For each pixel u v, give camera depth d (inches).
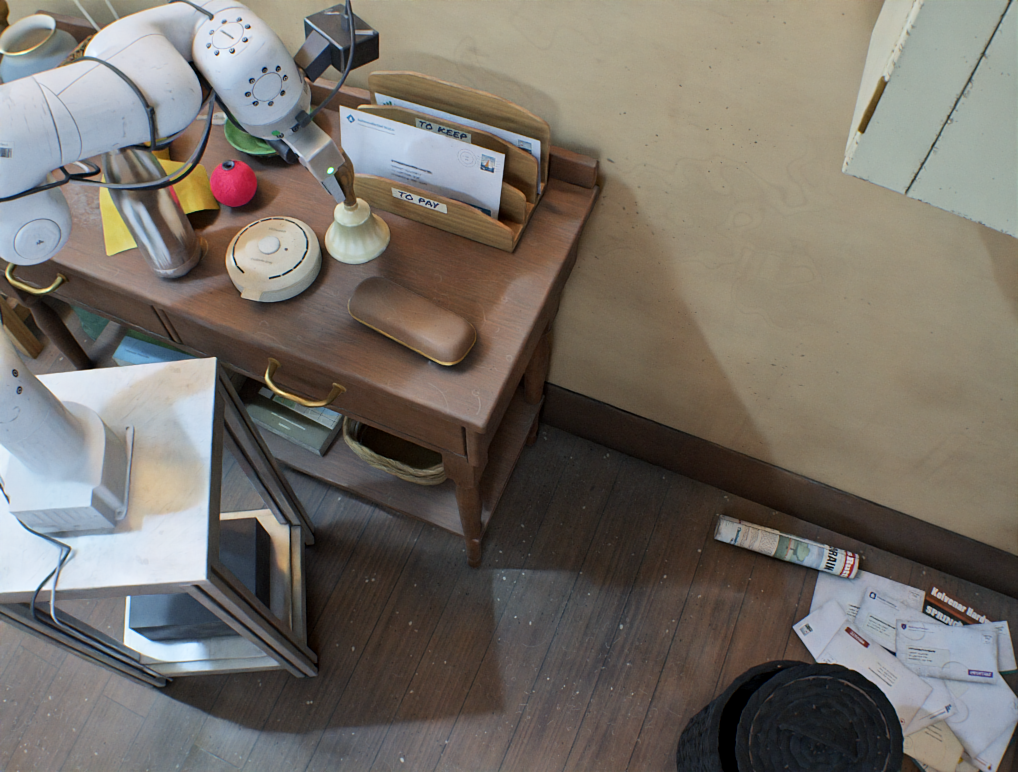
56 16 47.92
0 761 56.64
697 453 65.01
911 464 55.45
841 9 30.96
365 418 43.98
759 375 54.16
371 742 58.68
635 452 68.87
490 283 40.37
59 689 59.58
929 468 54.95
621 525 66.88
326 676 60.88
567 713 59.90
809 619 62.72
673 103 38.58
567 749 58.67
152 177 34.74
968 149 24.28
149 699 59.59
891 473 57.41
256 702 59.81
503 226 39.83
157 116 26.29
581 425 68.64
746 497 67.77
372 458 57.19
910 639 61.69
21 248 26.24
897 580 64.75
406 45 42.01
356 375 37.91
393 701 60.13
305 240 39.75
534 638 62.53
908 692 59.61
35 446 33.51
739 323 50.51
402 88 40.82
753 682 52.11
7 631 61.51
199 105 27.44
